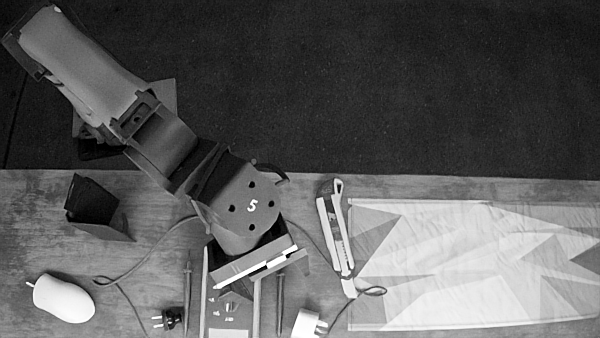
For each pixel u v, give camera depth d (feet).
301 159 5.716
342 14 6.355
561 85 6.076
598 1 6.629
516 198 2.513
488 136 5.822
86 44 1.457
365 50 6.178
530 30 6.348
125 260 2.406
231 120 5.867
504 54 6.202
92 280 2.358
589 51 6.282
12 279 2.361
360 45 6.201
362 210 2.489
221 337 2.182
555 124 5.889
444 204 2.500
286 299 2.355
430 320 2.320
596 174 5.681
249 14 6.352
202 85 6.016
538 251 2.421
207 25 6.300
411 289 2.367
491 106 5.951
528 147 5.784
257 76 6.052
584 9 6.544
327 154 5.736
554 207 2.495
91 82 1.437
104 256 2.411
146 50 6.188
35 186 2.525
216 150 1.473
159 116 1.442
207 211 1.473
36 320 2.297
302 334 2.153
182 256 2.416
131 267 2.396
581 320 2.303
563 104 5.985
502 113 5.923
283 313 2.334
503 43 6.259
